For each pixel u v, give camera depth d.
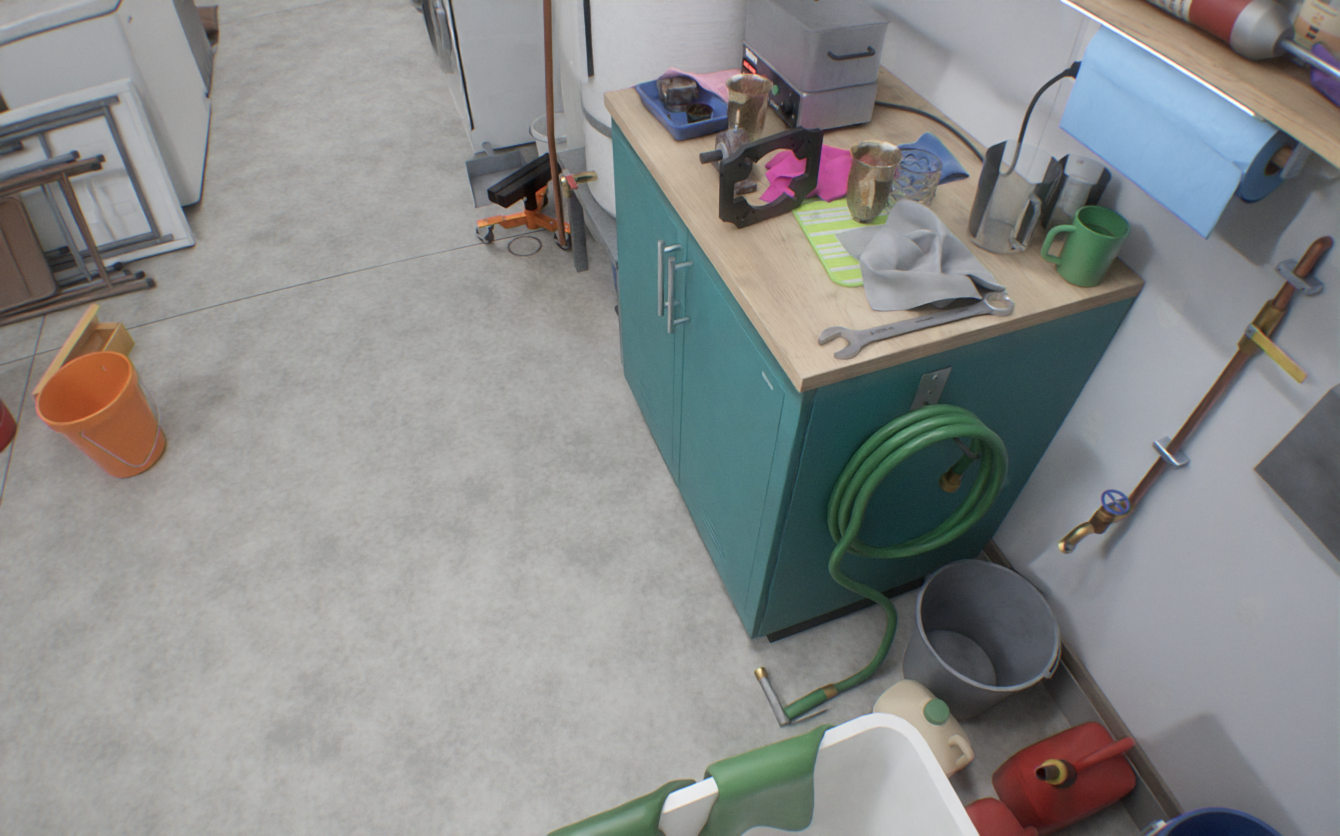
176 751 1.518
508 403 2.169
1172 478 1.185
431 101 3.360
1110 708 1.445
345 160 3.035
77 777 1.467
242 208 2.821
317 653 1.674
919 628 1.452
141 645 1.672
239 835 1.415
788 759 0.706
